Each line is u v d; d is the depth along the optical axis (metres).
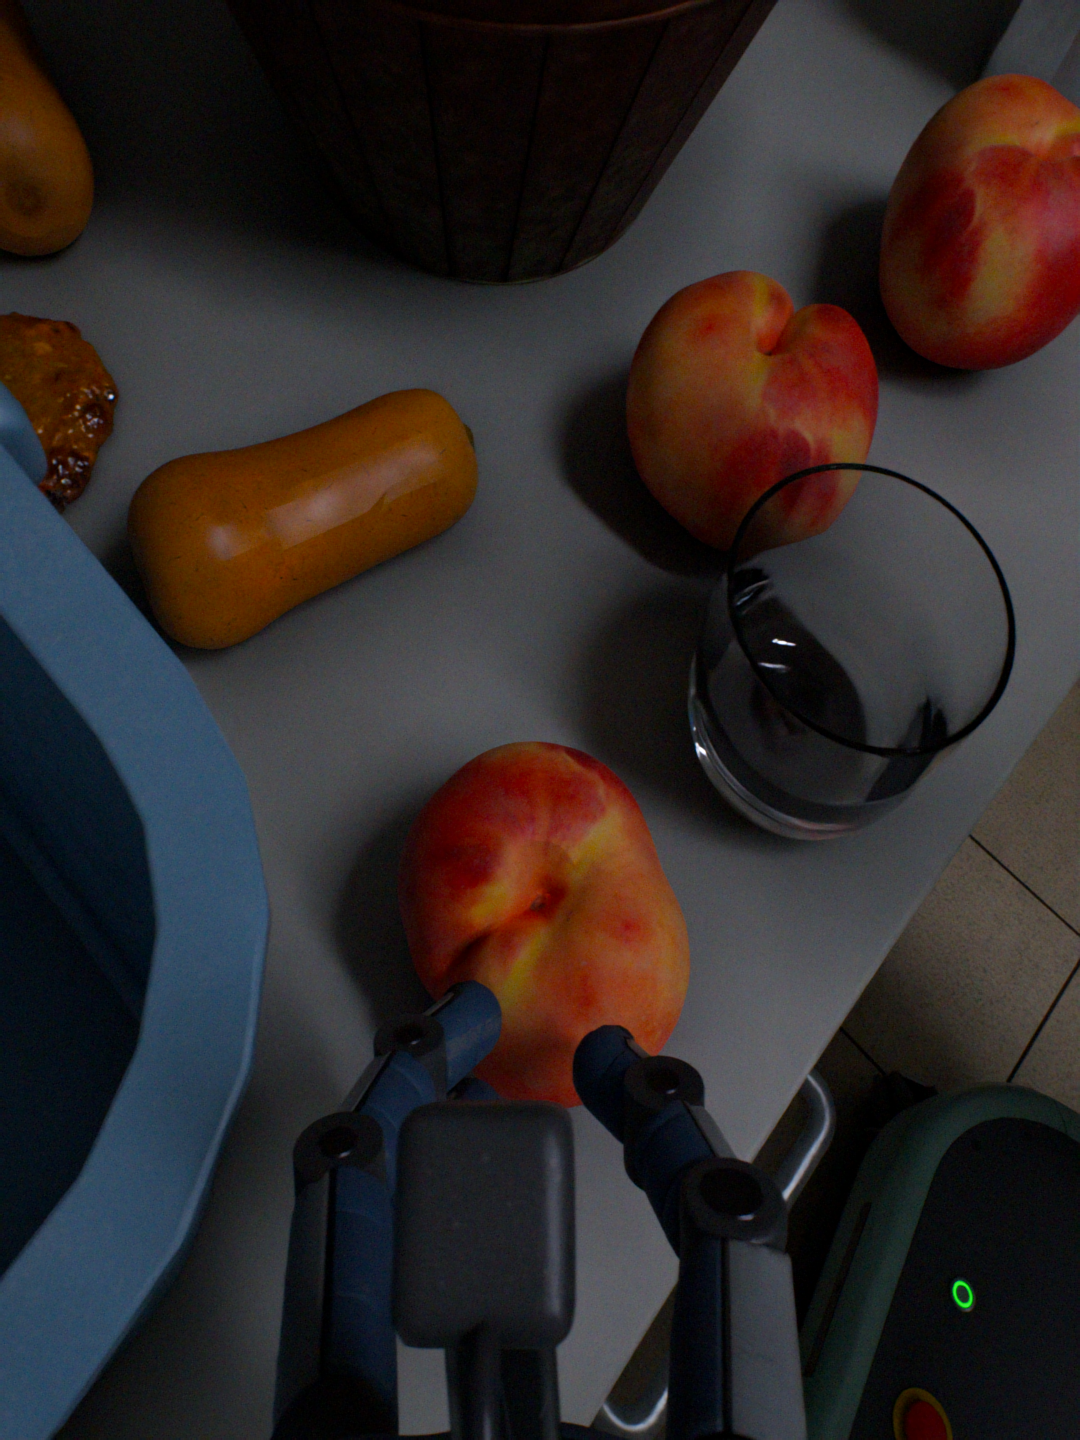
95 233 0.463
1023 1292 0.939
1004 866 1.377
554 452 0.442
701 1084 0.234
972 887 1.361
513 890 0.292
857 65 0.548
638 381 0.387
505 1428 0.113
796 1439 0.165
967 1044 1.284
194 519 0.347
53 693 0.173
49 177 0.421
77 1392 0.132
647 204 0.501
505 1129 0.101
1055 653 0.424
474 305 0.469
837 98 0.538
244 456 0.366
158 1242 0.137
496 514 0.428
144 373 0.438
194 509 0.348
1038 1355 0.922
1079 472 0.460
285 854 0.365
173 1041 0.147
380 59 0.352
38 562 0.173
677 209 0.502
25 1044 0.331
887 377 0.473
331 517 0.368
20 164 0.414
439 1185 0.100
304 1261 0.178
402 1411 0.307
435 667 0.398
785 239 0.500
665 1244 0.329
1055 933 1.348
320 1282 0.172
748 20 0.377
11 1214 0.314
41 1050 0.330
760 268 0.492
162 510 0.348
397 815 0.374
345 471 0.371
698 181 0.510
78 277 0.453
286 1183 0.326
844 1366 0.907
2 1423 0.130
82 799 0.215
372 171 0.416
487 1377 0.093
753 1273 0.186
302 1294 0.172
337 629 0.401
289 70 0.392
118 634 0.169
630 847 0.300
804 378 0.364
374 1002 0.348
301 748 0.381
